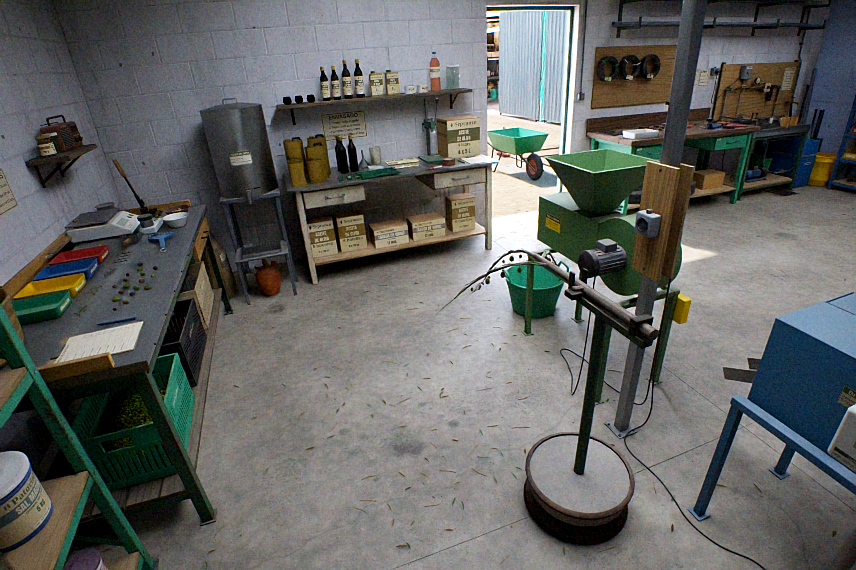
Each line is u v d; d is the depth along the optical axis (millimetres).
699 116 5181
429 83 4028
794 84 5481
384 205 4374
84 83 3164
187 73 3368
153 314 1703
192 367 2299
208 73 3417
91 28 3044
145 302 1798
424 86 3847
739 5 4778
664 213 1601
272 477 2026
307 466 2074
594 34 4358
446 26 3869
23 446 1810
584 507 1619
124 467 1704
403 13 3710
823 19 5276
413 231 4010
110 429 1877
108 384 1449
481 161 3867
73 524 1230
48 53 2730
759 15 4924
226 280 3567
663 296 2165
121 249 2387
